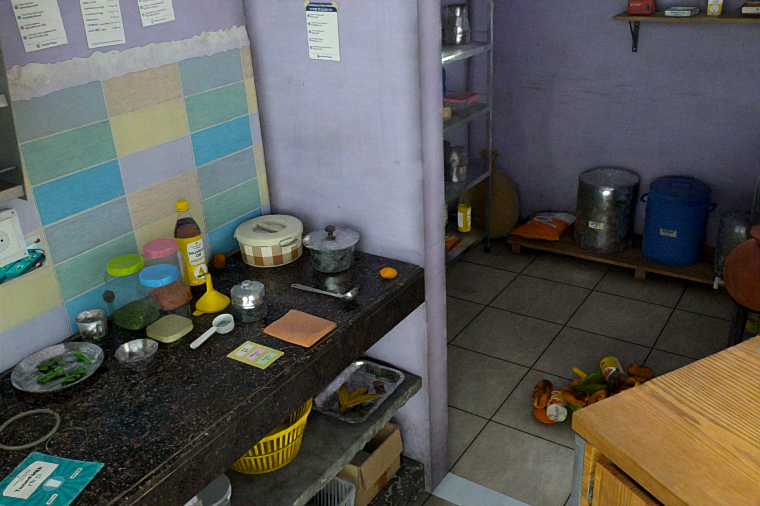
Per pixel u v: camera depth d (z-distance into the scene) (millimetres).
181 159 1934
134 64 1753
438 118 1913
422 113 1837
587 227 3796
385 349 2240
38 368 1630
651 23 3565
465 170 3718
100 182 1736
